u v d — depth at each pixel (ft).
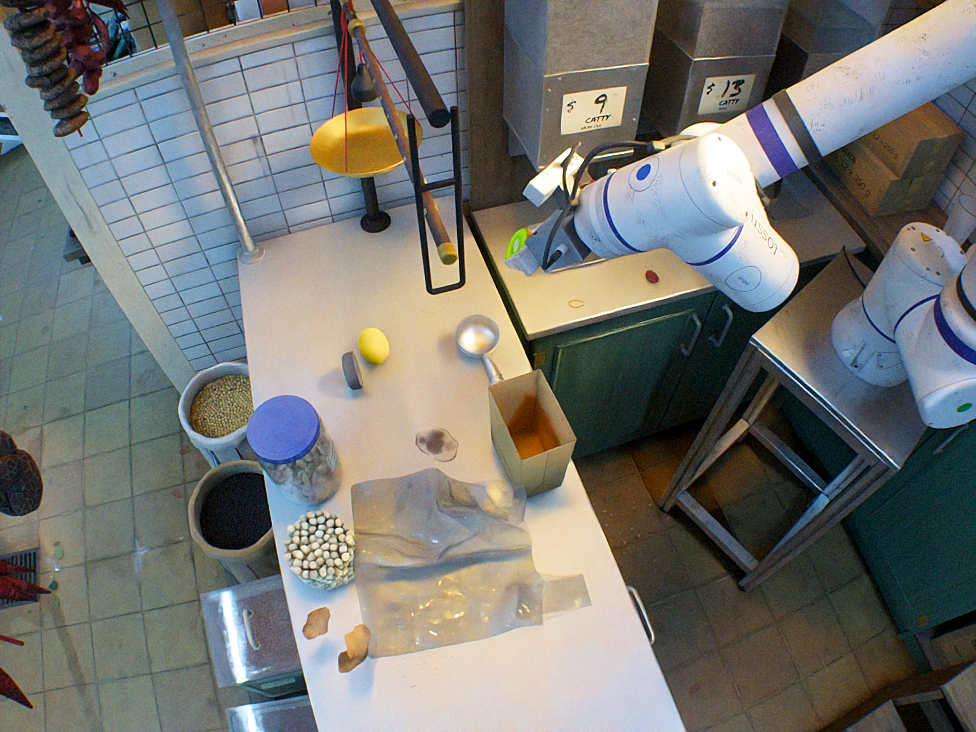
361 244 4.372
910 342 2.980
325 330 3.949
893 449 3.350
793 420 6.614
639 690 2.741
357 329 3.952
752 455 6.464
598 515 6.125
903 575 4.963
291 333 3.938
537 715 2.687
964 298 2.469
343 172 3.452
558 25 2.975
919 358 2.882
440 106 1.337
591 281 4.346
